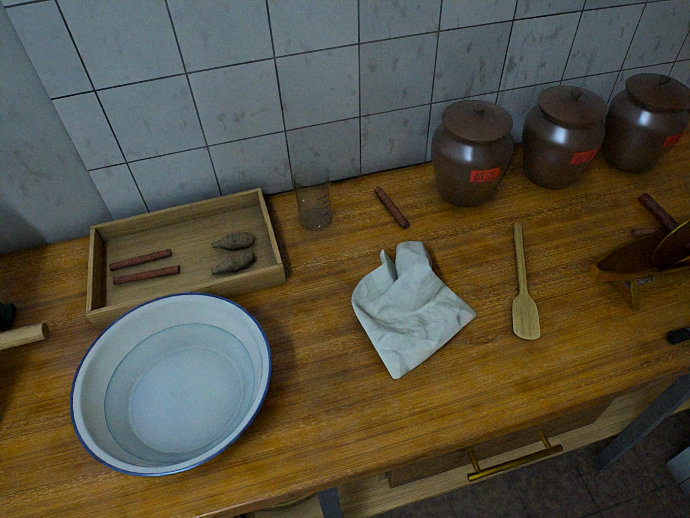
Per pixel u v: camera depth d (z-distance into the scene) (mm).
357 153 1049
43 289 918
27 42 716
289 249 963
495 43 940
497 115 916
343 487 1244
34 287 922
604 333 821
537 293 878
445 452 736
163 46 779
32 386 789
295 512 1209
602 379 768
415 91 973
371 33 859
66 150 869
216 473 695
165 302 781
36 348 835
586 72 1052
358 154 1051
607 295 870
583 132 928
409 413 744
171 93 840
